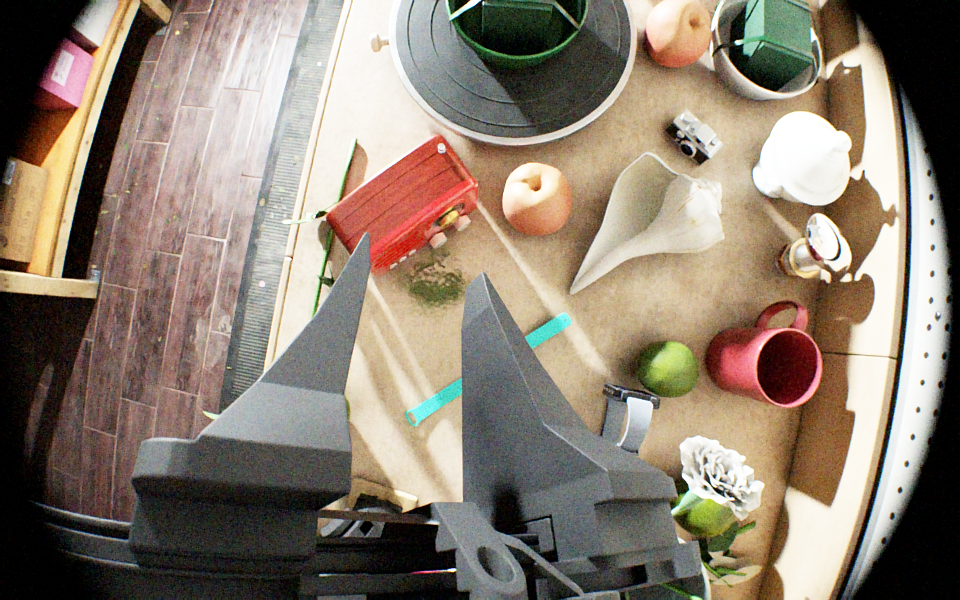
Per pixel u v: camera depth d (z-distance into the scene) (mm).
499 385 123
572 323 500
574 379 497
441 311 504
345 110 518
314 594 61
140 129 1463
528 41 438
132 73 1476
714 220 398
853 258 440
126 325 1430
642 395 435
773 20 424
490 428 125
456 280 505
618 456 101
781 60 435
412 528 89
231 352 1413
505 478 116
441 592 79
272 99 1454
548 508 101
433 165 413
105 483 1406
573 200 506
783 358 454
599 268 471
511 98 471
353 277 106
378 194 410
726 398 492
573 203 506
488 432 125
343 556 76
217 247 1434
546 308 501
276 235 1426
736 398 491
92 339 1432
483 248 506
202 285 1429
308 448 59
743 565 475
